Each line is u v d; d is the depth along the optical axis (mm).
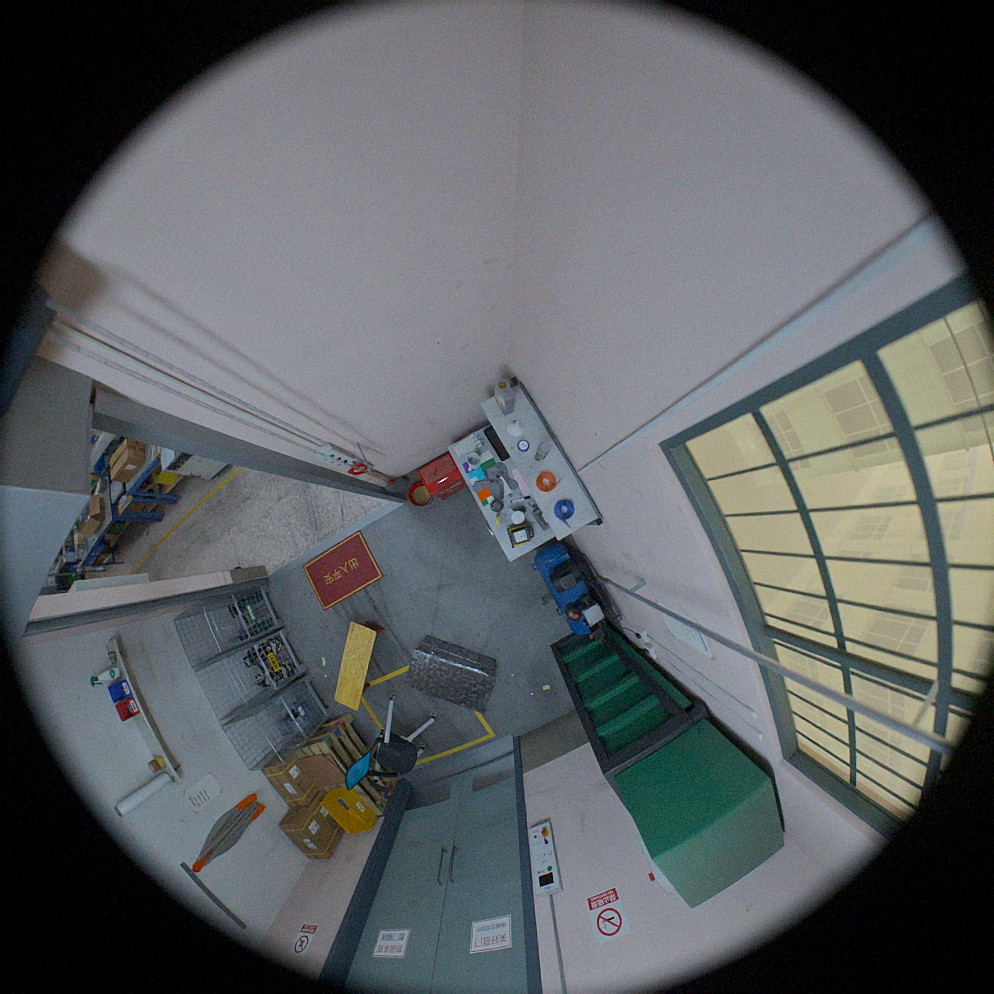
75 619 629
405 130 283
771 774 577
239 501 2561
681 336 397
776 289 216
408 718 2301
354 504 2558
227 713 1622
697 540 642
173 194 166
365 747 2138
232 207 250
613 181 301
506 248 673
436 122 287
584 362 731
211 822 862
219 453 669
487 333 1038
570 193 386
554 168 367
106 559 2325
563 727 2142
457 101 259
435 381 1178
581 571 1864
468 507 2554
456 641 2405
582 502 1254
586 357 707
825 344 196
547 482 1265
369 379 930
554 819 1266
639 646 1723
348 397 952
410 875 1131
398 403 1181
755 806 492
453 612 2439
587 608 1708
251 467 834
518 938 586
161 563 2458
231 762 1355
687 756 800
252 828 1081
